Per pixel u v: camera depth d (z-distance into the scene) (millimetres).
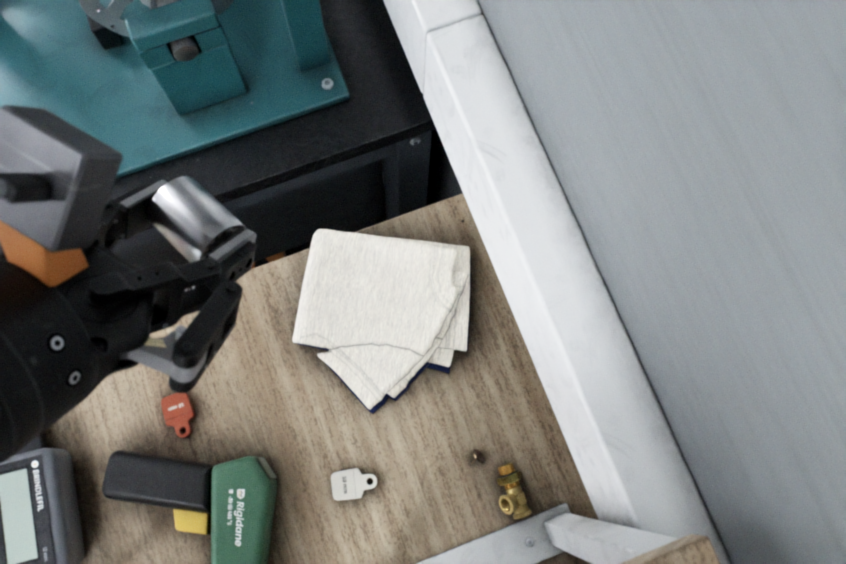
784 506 418
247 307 746
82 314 327
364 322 708
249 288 751
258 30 812
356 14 831
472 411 722
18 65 799
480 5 631
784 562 442
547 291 566
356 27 827
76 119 784
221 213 403
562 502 701
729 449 461
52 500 651
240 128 782
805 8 271
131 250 1044
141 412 720
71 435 714
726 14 316
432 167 1114
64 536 648
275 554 688
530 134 599
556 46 504
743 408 424
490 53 617
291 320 743
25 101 789
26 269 301
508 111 604
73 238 283
